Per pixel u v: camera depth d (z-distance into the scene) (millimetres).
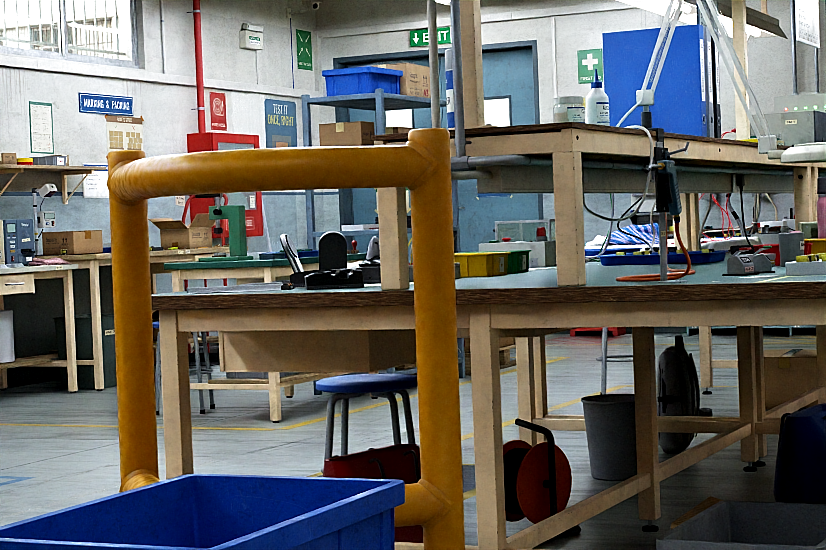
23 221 9625
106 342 9978
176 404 4045
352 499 2183
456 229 9631
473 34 3655
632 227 6432
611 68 4722
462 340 9665
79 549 1938
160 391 9615
